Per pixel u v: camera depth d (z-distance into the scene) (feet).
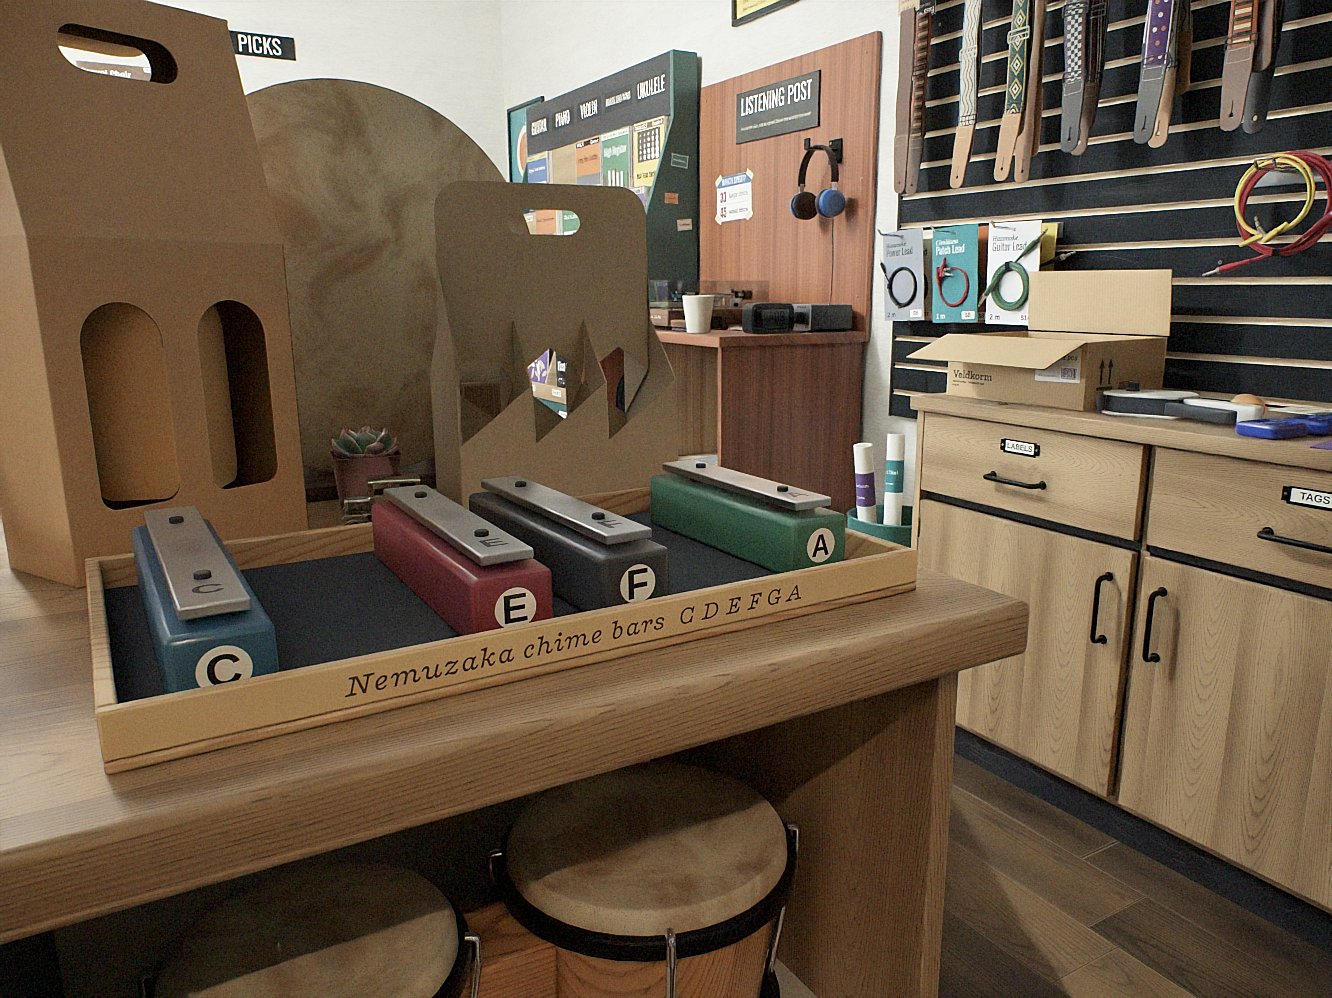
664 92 11.330
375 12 15.216
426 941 1.984
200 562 1.616
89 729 1.436
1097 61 6.654
